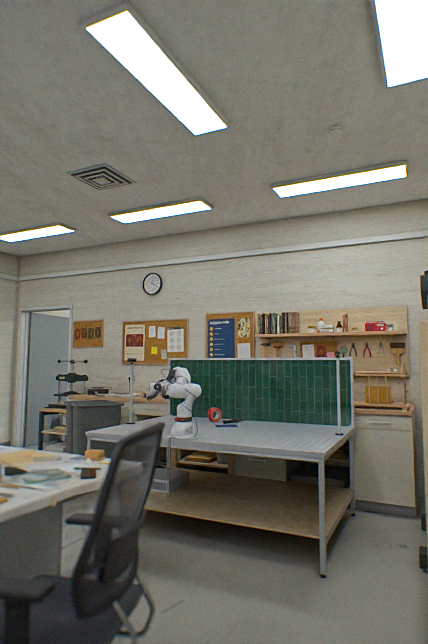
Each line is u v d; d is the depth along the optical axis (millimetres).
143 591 1552
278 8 2141
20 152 3616
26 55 2475
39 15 2190
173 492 3723
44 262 6904
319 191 4312
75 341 6478
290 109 2991
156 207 4789
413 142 3429
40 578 1738
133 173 4008
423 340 2051
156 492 3722
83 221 5372
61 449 5792
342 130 3257
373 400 4049
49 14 2183
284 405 4210
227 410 4453
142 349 5956
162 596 2499
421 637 2133
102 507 1275
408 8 2093
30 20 2222
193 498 3560
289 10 2153
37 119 3125
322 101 2898
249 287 5372
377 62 2522
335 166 3851
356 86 2740
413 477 3778
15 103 2933
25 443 6964
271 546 3189
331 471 4421
